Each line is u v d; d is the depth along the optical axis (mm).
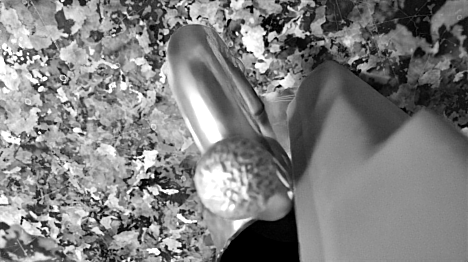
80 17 125
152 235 148
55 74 130
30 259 151
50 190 142
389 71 132
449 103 136
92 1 124
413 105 136
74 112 134
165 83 132
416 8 126
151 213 146
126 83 132
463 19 128
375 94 61
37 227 147
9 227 146
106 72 130
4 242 148
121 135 137
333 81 55
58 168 140
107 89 132
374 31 128
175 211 146
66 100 133
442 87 134
